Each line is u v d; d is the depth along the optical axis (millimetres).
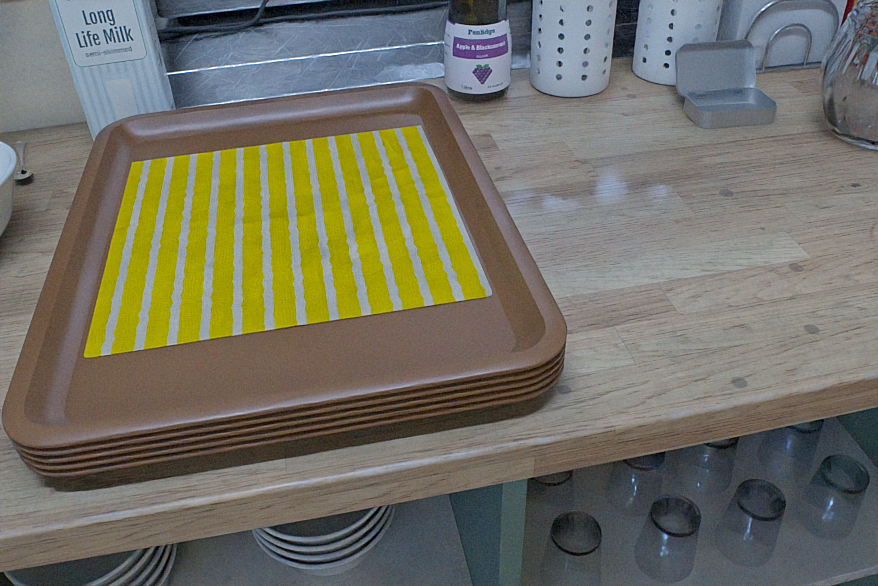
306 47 1055
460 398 475
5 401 458
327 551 769
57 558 459
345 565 795
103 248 619
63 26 742
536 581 837
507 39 854
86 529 448
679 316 573
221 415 444
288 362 504
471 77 862
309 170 709
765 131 809
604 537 878
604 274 618
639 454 513
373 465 472
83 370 504
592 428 490
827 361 529
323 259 594
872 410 933
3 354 565
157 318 544
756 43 915
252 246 612
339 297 556
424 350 509
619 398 509
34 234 698
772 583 822
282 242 615
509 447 481
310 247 608
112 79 785
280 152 739
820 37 927
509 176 749
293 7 1203
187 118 782
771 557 846
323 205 658
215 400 478
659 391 513
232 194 679
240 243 616
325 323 534
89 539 454
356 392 455
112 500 456
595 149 788
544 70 885
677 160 764
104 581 703
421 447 482
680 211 689
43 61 845
